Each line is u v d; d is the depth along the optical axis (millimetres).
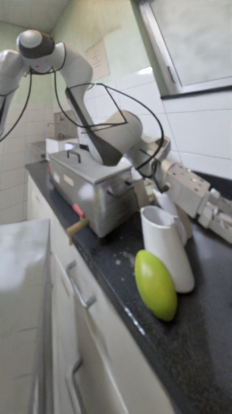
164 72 837
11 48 2187
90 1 1473
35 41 363
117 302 244
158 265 239
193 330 202
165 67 839
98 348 301
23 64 431
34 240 381
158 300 212
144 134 797
